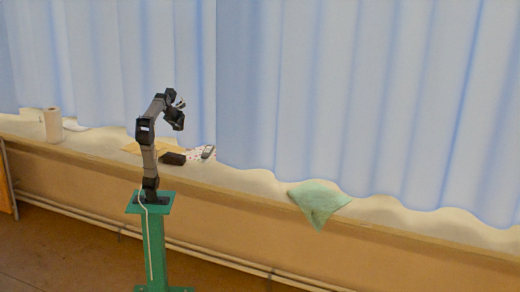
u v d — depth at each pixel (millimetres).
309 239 2885
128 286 2946
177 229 3286
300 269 2996
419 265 2657
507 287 2494
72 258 3170
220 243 3177
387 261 2729
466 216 2385
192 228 3227
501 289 2512
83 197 3554
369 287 2843
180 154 2834
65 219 3597
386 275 2766
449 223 2322
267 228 2978
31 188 3773
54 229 3468
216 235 3165
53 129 2986
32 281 2932
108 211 3499
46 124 2978
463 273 2568
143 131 2295
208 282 3017
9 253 3175
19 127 3249
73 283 2941
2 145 3293
